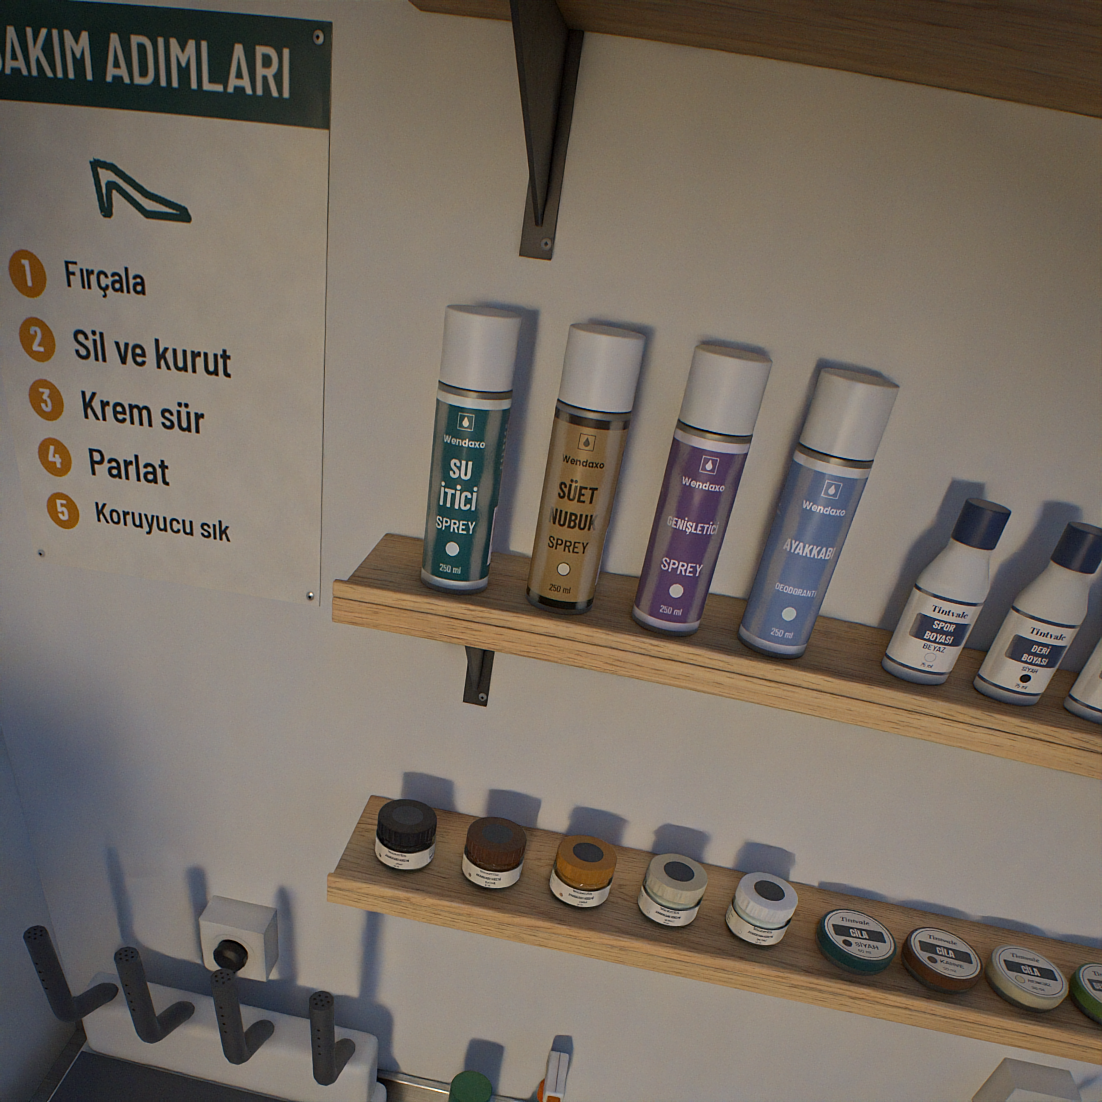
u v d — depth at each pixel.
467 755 0.889
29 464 0.769
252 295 0.650
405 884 0.834
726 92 0.525
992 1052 1.010
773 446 0.655
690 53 0.516
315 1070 0.939
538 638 0.626
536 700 0.835
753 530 0.698
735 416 0.548
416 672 0.840
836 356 0.608
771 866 0.904
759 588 0.628
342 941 1.094
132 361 0.697
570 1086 1.191
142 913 1.132
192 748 0.947
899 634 0.633
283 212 0.610
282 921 1.092
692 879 0.809
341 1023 1.197
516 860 0.822
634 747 0.847
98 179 0.615
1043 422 0.606
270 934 1.074
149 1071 1.119
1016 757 0.610
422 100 0.556
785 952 0.822
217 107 0.575
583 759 0.867
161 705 0.919
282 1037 1.065
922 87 0.504
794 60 0.500
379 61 0.546
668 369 0.636
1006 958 0.820
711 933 0.830
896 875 0.881
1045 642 0.603
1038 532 0.654
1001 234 0.543
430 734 0.881
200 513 0.772
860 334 0.596
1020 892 0.864
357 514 0.752
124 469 0.757
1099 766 0.601
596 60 0.527
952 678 0.662
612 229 0.585
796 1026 1.042
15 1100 1.170
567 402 0.567
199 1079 1.123
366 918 1.061
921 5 0.342
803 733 0.803
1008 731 0.600
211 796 0.985
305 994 1.173
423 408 0.686
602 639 0.617
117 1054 1.124
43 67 0.574
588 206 0.579
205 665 0.878
